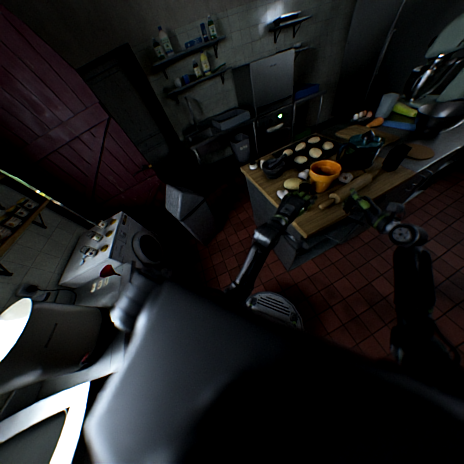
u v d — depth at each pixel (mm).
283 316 923
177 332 126
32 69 638
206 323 124
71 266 1006
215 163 2693
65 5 1009
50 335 484
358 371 78
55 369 489
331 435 65
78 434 374
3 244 655
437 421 59
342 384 77
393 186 580
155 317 140
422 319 244
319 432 67
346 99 2360
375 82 1836
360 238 1291
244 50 1664
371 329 889
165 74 1559
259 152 2264
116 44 1252
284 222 384
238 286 431
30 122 761
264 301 1015
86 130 913
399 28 1388
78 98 792
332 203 625
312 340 101
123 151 1127
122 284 911
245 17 1423
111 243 1022
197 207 1365
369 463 58
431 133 688
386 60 1600
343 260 1226
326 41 1834
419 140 700
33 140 821
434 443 57
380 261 1122
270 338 105
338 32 1786
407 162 633
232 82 1900
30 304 490
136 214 1615
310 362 89
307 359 90
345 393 74
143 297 196
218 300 138
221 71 1600
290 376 88
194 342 117
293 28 1619
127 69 1519
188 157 2647
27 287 741
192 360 109
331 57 2023
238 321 118
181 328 127
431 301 247
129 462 79
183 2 1202
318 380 82
